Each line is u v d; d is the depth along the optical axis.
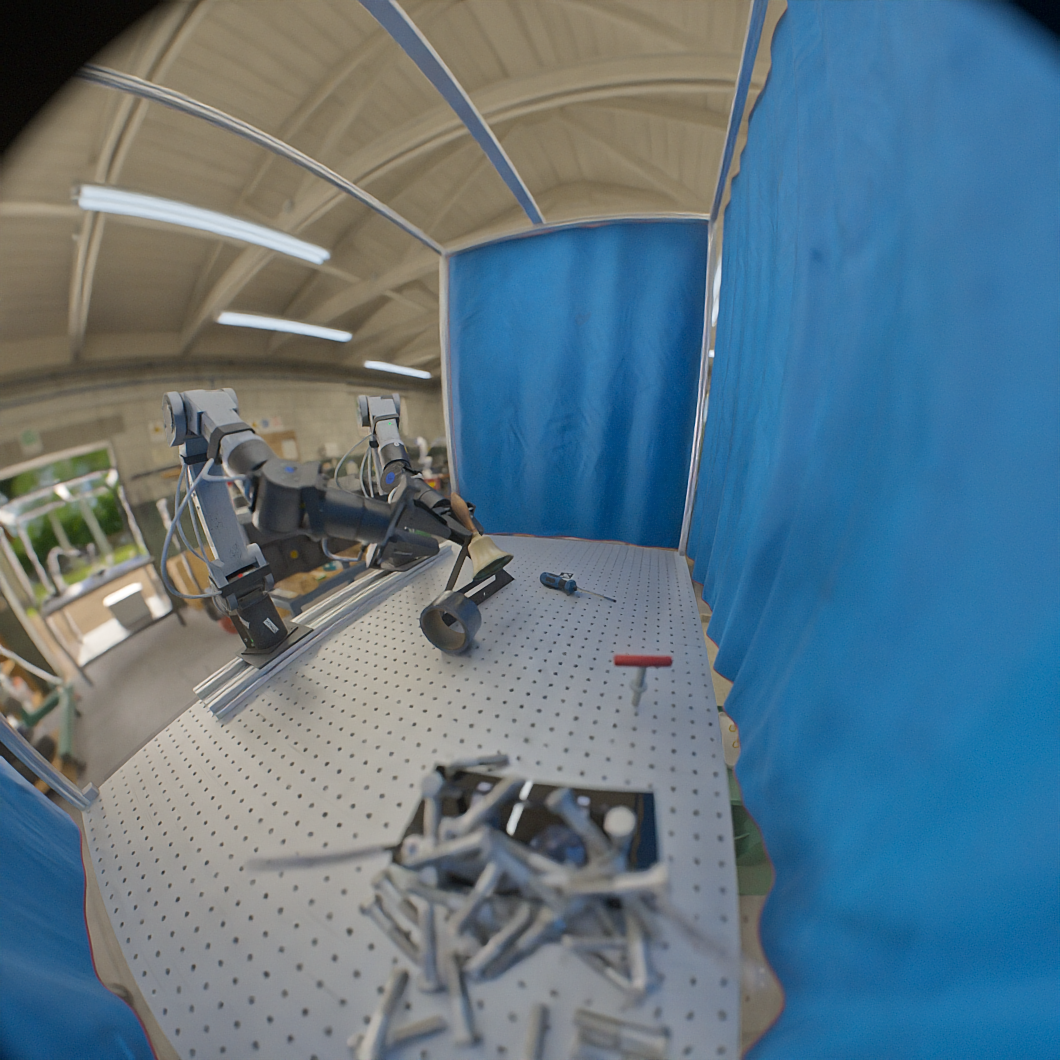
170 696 0.968
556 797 0.192
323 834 0.199
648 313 0.611
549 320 0.666
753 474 0.366
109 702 0.731
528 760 0.309
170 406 0.135
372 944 0.136
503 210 1.821
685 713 0.374
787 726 0.211
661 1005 0.118
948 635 0.087
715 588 0.595
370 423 0.517
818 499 0.208
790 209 0.151
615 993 0.127
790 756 0.198
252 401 2.198
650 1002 0.121
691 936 0.088
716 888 0.192
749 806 0.247
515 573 0.755
